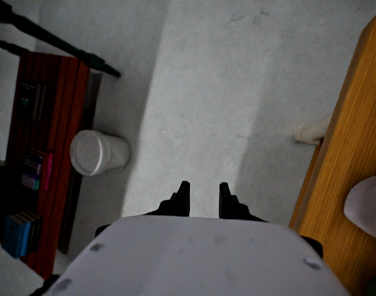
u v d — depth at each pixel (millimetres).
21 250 1193
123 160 1105
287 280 57
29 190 1308
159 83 1130
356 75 201
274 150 902
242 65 950
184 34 1064
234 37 962
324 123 411
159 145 1138
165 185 1128
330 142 211
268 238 79
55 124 1188
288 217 885
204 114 1029
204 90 1027
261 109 921
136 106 1196
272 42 897
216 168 1010
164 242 75
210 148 1020
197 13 1033
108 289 54
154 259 65
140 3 1170
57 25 1457
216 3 993
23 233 1169
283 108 885
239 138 962
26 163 1158
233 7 961
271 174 909
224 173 994
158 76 1132
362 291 202
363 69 198
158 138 1140
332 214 210
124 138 1236
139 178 1197
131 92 1208
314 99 838
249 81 939
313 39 835
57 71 1178
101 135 1038
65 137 1164
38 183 1145
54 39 838
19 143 1335
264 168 921
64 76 1149
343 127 205
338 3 799
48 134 1215
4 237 1207
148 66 1157
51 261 1228
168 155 1117
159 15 1122
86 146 1064
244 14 942
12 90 1696
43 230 1253
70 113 1150
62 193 1176
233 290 52
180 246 72
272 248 72
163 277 57
